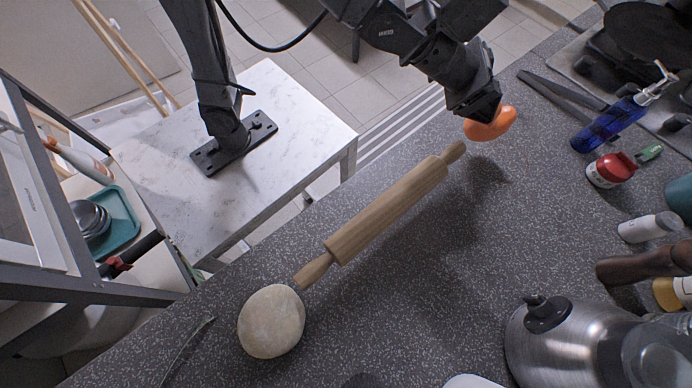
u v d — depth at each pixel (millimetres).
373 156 1662
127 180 1021
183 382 424
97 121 1745
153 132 615
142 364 433
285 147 604
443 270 500
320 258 428
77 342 666
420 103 1840
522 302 479
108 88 1752
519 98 673
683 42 689
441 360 441
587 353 319
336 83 1910
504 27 2184
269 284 485
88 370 428
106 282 536
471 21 333
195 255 504
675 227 458
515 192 567
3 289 368
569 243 524
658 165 599
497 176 582
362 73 1953
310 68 1966
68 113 1729
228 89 436
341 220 536
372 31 338
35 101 803
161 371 429
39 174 579
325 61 1997
